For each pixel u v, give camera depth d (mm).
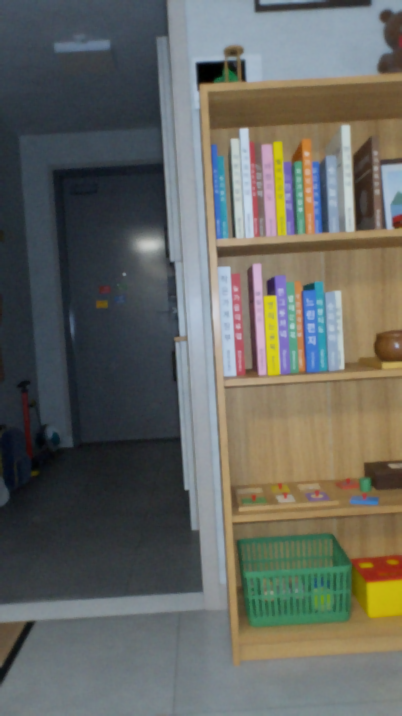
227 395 1837
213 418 1862
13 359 4009
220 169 1587
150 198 4559
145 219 4569
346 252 1814
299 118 1733
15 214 4252
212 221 1506
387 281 1821
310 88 1506
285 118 1725
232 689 1483
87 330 4618
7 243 4030
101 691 1506
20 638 1788
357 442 1851
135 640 1739
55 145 4460
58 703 1468
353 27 1791
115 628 1814
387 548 1874
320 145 1792
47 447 4112
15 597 2065
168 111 2505
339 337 1633
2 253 3912
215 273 1514
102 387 4647
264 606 1609
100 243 4577
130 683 1532
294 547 1845
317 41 1792
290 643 1600
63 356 4558
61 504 3119
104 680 1552
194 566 2235
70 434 4596
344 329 1829
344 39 1793
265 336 1600
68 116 4102
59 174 4471
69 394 4577
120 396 4654
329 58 1796
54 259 4510
